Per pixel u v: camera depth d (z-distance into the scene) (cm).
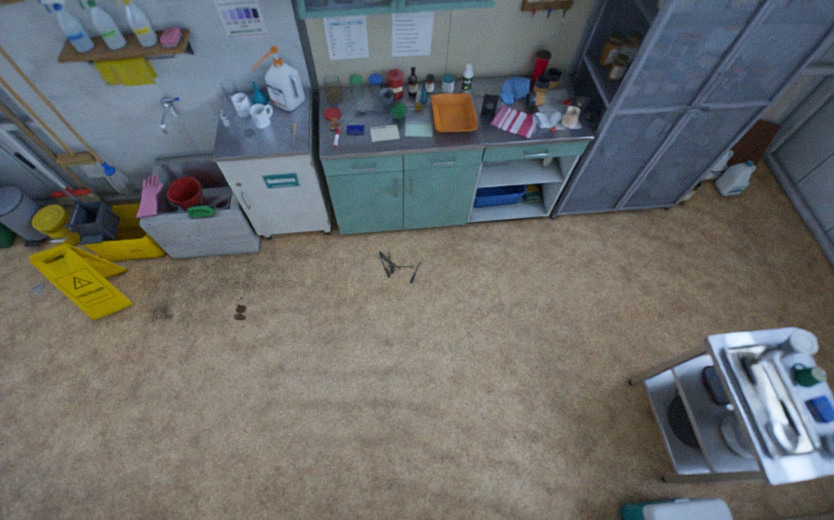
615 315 268.5
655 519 186.0
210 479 226.0
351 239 297.9
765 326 263.6
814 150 293.3
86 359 258.3
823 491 218.5
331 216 307.5
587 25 229.2
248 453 232.1
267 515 217.7
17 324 269.8
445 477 225.5
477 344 260.6
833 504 215.1
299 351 259.6
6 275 287.2
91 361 257.7
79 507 219.7
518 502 219.4
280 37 213.6
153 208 256.9
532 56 236.8
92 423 240.2
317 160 249.2
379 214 271.8
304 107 232.9
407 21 212.3
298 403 244.8
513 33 223.3
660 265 285.3
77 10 191.8
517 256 289.9
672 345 258.6
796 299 272.1
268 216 267.8
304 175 236.8
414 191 253.9
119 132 257.0
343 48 222.3
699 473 195.2
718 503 188.2
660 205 296.4
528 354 257.1
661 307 270.7
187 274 286.0
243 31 208.8
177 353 259.7
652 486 221.9
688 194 297.1
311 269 286.8
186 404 245.0
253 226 276.0
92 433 237.6
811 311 268.0
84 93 230.7
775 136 317.6
